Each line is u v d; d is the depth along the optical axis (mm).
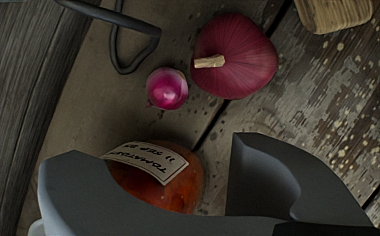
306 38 300
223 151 350
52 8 352
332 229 87
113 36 360
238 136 162
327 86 302
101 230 88
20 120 422
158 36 273
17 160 467
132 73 369
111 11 213
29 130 454
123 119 384
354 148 303
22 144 457
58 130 422
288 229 88
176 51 346
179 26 340
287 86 315
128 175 276
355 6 237
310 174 117
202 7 328
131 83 372
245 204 152
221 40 271
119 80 376
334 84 299
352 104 296
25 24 330
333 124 306
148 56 358
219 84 282
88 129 404
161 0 341
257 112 330
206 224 93
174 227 91
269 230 90
